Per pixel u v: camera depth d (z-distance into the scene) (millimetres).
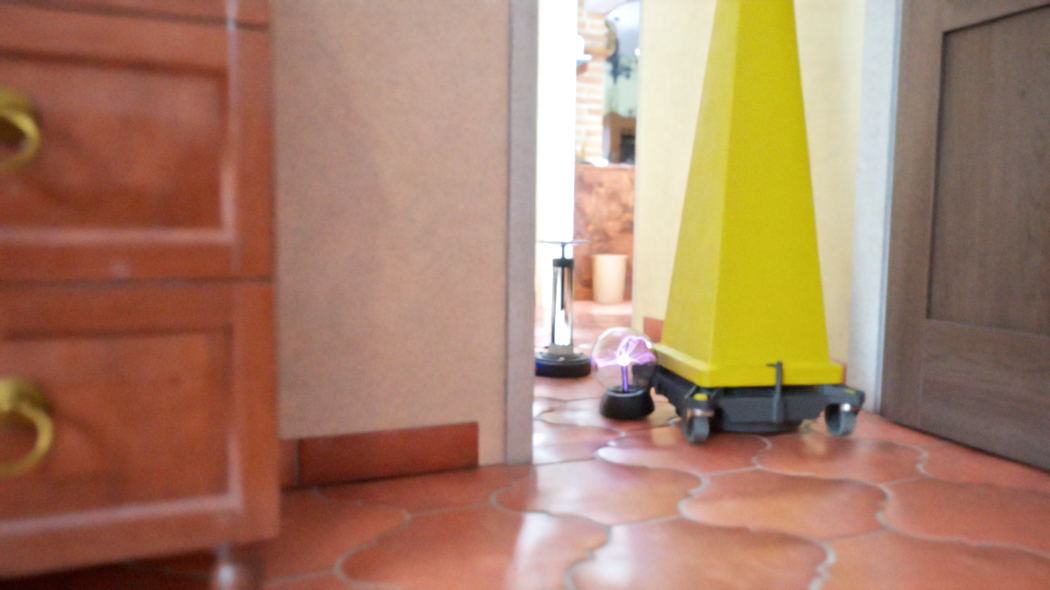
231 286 668
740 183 1459
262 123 666
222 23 654
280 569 894
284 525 1023
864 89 1705
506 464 1294
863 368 1723
